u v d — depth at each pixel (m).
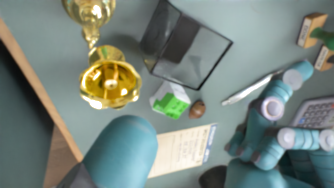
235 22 0.317
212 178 0.537
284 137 0.250
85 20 0.178
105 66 0.260
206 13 0.294
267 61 0.386
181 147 0.470
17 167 0.272
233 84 0.397
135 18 0.270
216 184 0.523
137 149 0.087
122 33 0.277
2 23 0.236
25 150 0.299
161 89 0.337
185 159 0.504
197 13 0.291
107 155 0.083
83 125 0.352
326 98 0.501
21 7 0.230
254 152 0.260
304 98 0.494
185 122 0.425
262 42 0.355
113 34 0.274
